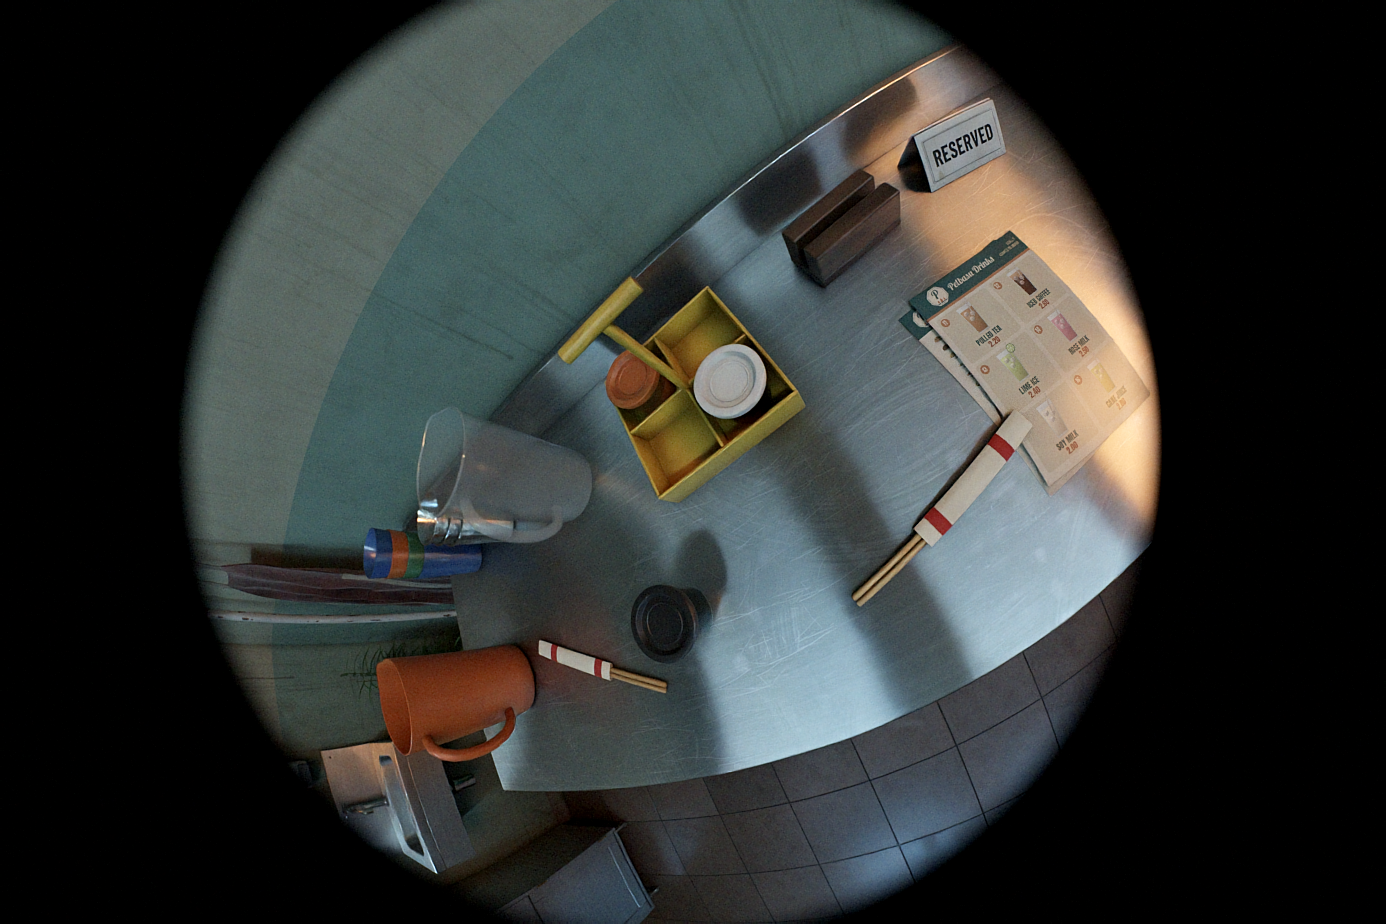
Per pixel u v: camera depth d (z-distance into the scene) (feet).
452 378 1.315
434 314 1.065
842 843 2.532
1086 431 0.630
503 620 1.662
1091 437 0.619
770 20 0.651
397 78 0.487
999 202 0.842
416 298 0.987
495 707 1.246
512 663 1.428
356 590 2.109
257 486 1.152
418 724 0.947
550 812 4.130
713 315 1.361
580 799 4.332
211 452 0.875
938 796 2.238
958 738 2.357
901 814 2.358
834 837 2.603
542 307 1.245
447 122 0.637
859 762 2.786
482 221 0.900
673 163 0.983
